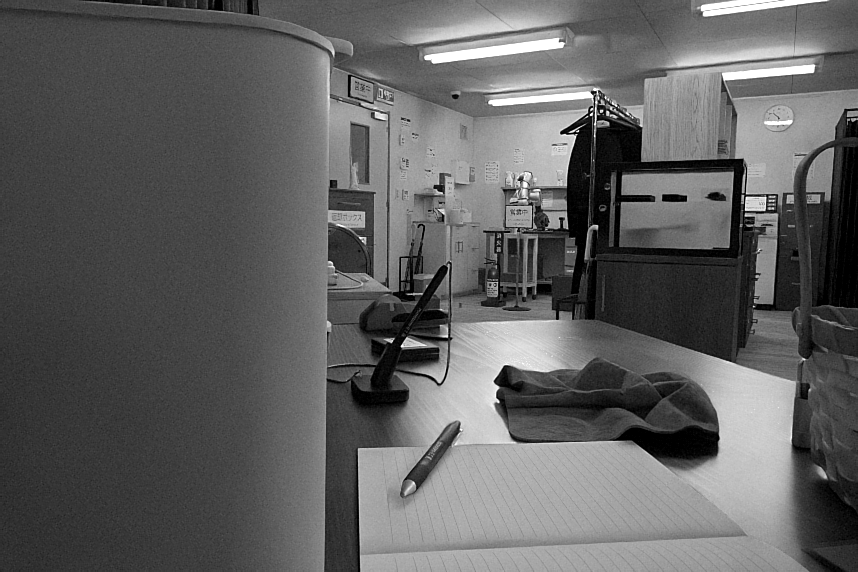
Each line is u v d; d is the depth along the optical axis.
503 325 1.126
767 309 7.059
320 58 0.248
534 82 6.773
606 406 0.598
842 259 6.086
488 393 0.671
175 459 0.234
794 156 7.214
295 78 0.236
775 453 0.503
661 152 3.345
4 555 0.226
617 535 0.356
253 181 0.230
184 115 0.222
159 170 0.222
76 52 0.213
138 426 0.230
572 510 0.383
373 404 0.624
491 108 8.319
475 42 5.216
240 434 0.238
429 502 0.391
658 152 3.352
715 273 2.870
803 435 0.513
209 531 0.239
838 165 6.257
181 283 0.227
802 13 4.492
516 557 0.324
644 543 0.346
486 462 0.458
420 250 7.581
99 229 0.220
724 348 2.877
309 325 0.253
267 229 0.234
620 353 0.892
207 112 0.223
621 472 0.443
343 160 6.464
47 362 0.222
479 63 6.006
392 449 0.482
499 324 1.137
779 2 4.034
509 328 1.095
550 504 0.391
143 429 0.230
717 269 2.865
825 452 0.414
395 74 6.494
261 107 0.228
